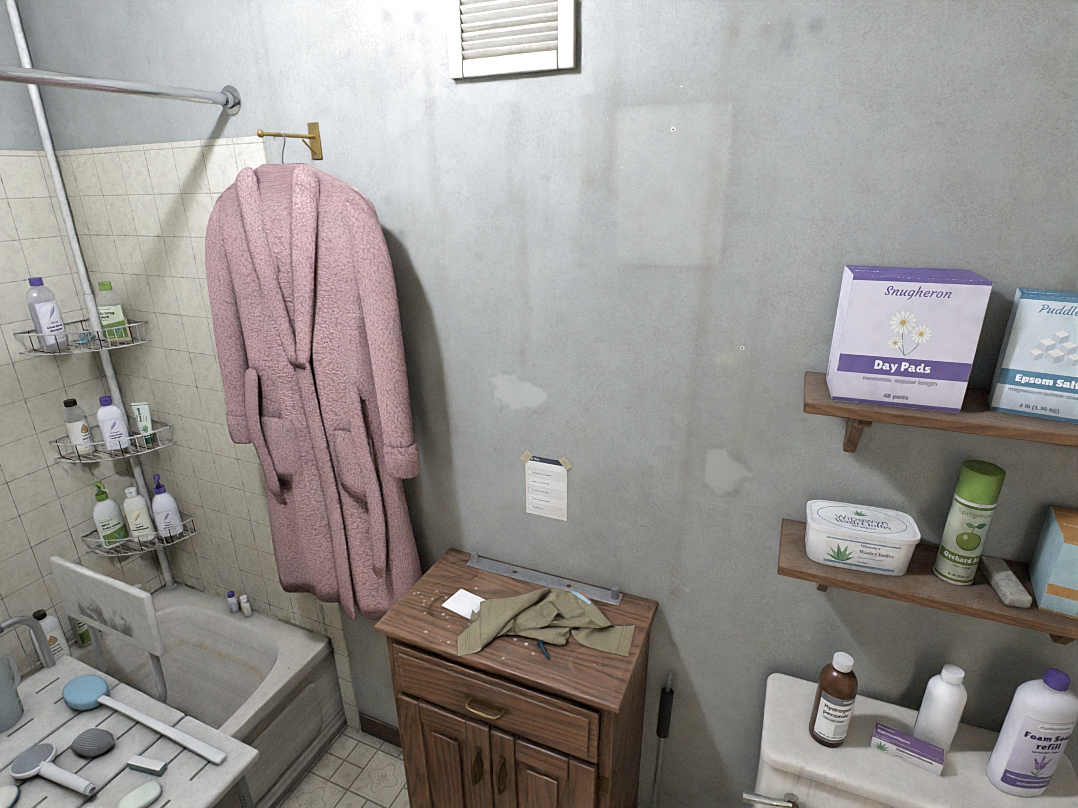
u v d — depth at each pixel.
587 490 1.309
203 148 1.418
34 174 1.606
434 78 1.136
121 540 1.897
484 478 1.416
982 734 1.081
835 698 1.023
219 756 1.361
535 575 1.415
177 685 1.966
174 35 1.351
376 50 1.164
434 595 1.356
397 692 1.343
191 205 1.497
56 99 1.582
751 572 1.214
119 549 1.966
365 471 1.356
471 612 1.294
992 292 0.892
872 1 0.835
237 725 1.576
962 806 0.956
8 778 1.323
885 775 1.012
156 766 1.330
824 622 1.186
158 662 1.525
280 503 1.548
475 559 1.461
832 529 0.972
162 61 1.390
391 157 1.230
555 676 1.128
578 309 1.175
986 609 0.890
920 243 0.909
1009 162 0.833
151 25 1.368
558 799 1.223
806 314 1.010
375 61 1.173
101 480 1.884
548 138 1.087
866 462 1.050
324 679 1.895
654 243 1.073
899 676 1.159
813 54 0.884
